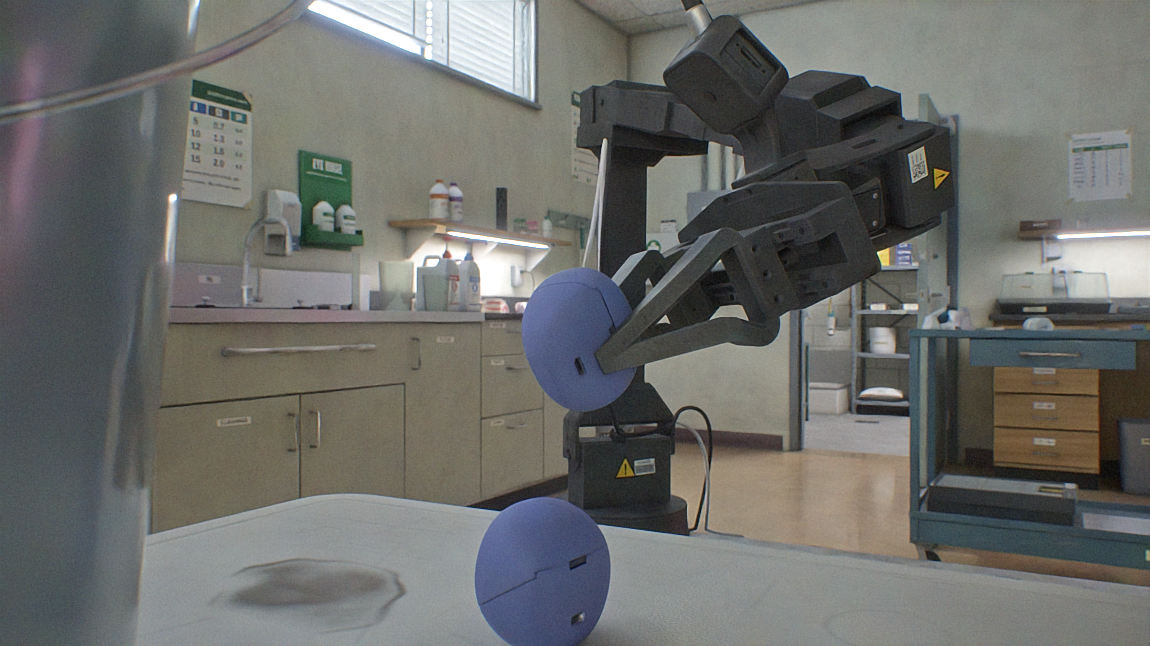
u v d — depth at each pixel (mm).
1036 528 2706
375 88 3927
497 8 4881
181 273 3032
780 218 412
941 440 4949
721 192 5774
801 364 5660
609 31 5984
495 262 4773
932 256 4427
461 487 3446
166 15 196
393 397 3090
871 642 347
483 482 3579
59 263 165
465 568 449
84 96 141
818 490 4343
